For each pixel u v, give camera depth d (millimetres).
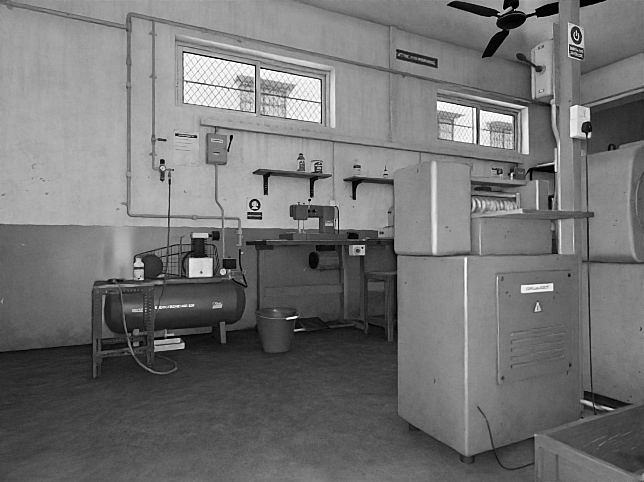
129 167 3307
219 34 3633
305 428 1713
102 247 3273
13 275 3021
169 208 3392
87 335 3221
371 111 4382
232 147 3732
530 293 1520
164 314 2993
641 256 1762
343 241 3521
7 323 3002
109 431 1693
